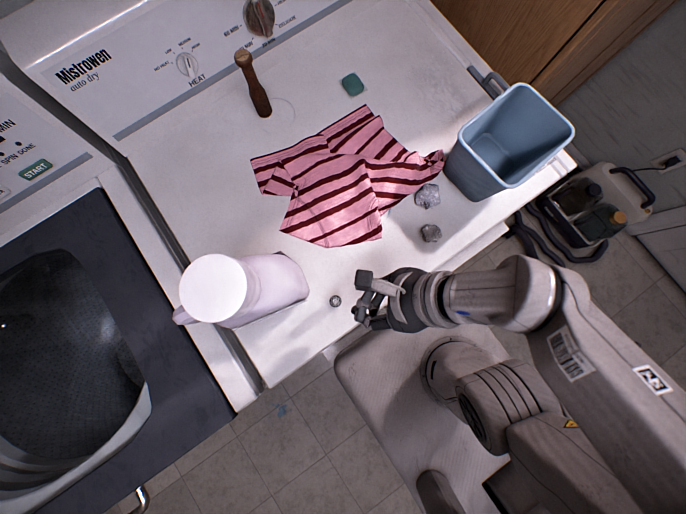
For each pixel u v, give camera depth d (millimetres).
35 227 540
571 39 574
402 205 549
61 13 420
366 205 527
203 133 577
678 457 137
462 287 259
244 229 544
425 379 484
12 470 568
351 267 531
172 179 562
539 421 284
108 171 566
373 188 537
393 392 485
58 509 463
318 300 521
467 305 247
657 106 1093
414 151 557
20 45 411
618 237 1472
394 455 474
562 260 1455
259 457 1320
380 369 492
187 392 490
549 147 481
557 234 1477
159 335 506
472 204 548
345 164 550
